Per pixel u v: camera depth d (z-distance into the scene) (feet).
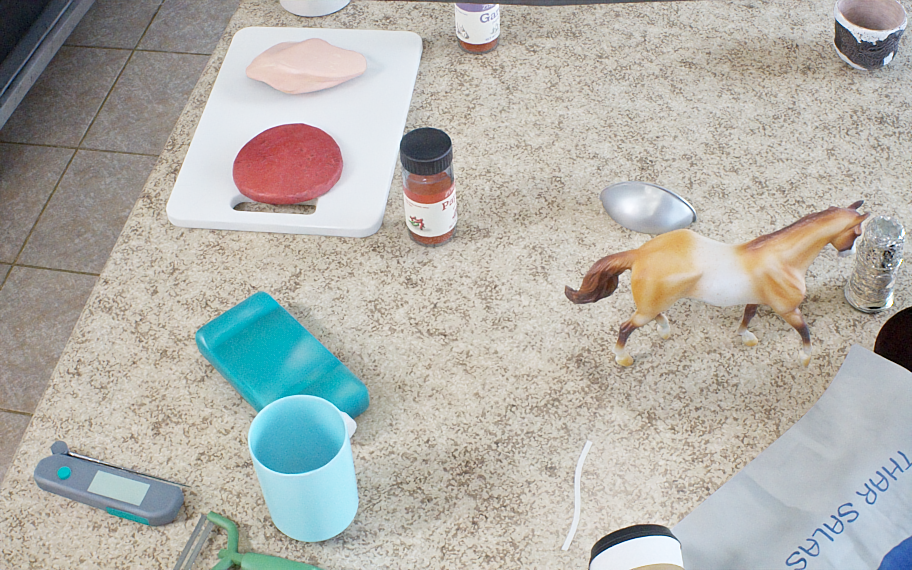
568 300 3.699
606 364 3.544
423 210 3.736
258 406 3.418
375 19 4.599
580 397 3.476
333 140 4.067
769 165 4.024
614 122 4.182
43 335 7.682
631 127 4.163
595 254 3.809
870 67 4.245
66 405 3.533
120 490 3.275
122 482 3.291
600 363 3.547
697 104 4.225
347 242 3.886
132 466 3.391
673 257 3.233
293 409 3.125
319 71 4.222
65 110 9.052
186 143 4.214
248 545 3.222
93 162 8.671
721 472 3.298
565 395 3.482
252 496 3.317
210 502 3.309
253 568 3.136
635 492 3.273
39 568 3.194
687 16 4.538
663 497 3.258
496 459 3.359
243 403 3.513
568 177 4.025
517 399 3.481
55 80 9.287
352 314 3.702
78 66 9.378
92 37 9.603
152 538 3.244
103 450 3.429
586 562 3.148
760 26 4.488
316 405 3.108
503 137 4.157
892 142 4.074
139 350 3.650
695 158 4.057
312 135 4.080
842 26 4.179
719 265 3.233
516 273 3.775
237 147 4.128
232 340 3.529
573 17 4.556
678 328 3.614
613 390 3.485
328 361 3.473
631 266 3.296
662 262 3.241
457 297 3.725
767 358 3.530
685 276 3.225
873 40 4.139
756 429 3.379
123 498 3.259
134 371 3.601
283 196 3.920
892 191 3.929
